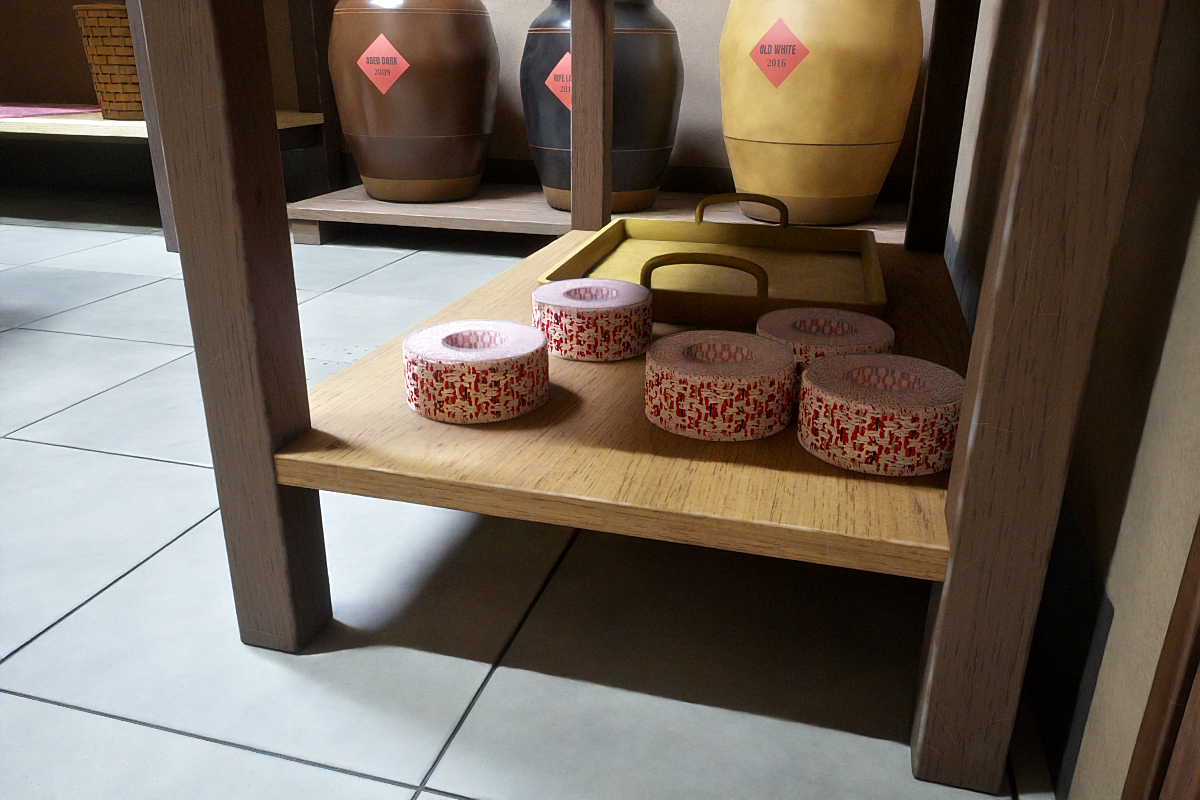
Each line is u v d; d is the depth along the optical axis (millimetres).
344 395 622
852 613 629
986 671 452
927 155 1039
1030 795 476
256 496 544
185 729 519
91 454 864
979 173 1055
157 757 498
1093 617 444
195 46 453
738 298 762
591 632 606
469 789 478
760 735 517
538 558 693
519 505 497
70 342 1186
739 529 465
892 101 1498
